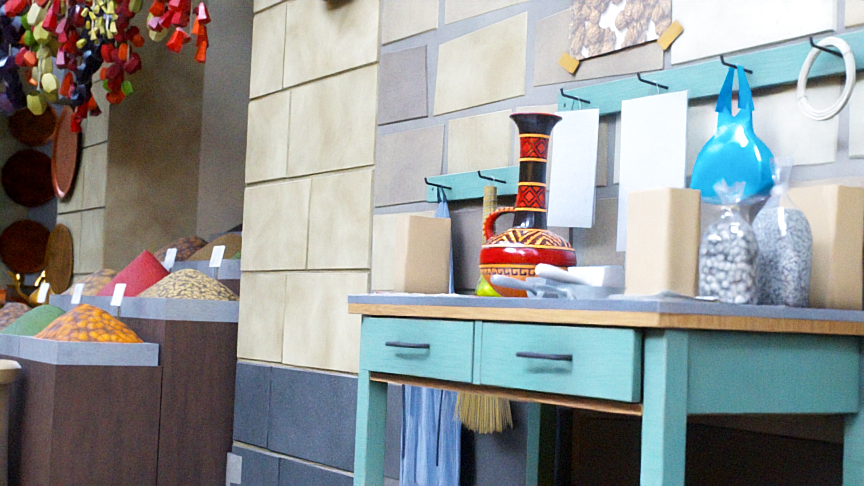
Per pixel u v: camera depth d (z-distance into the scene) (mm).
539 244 2570
